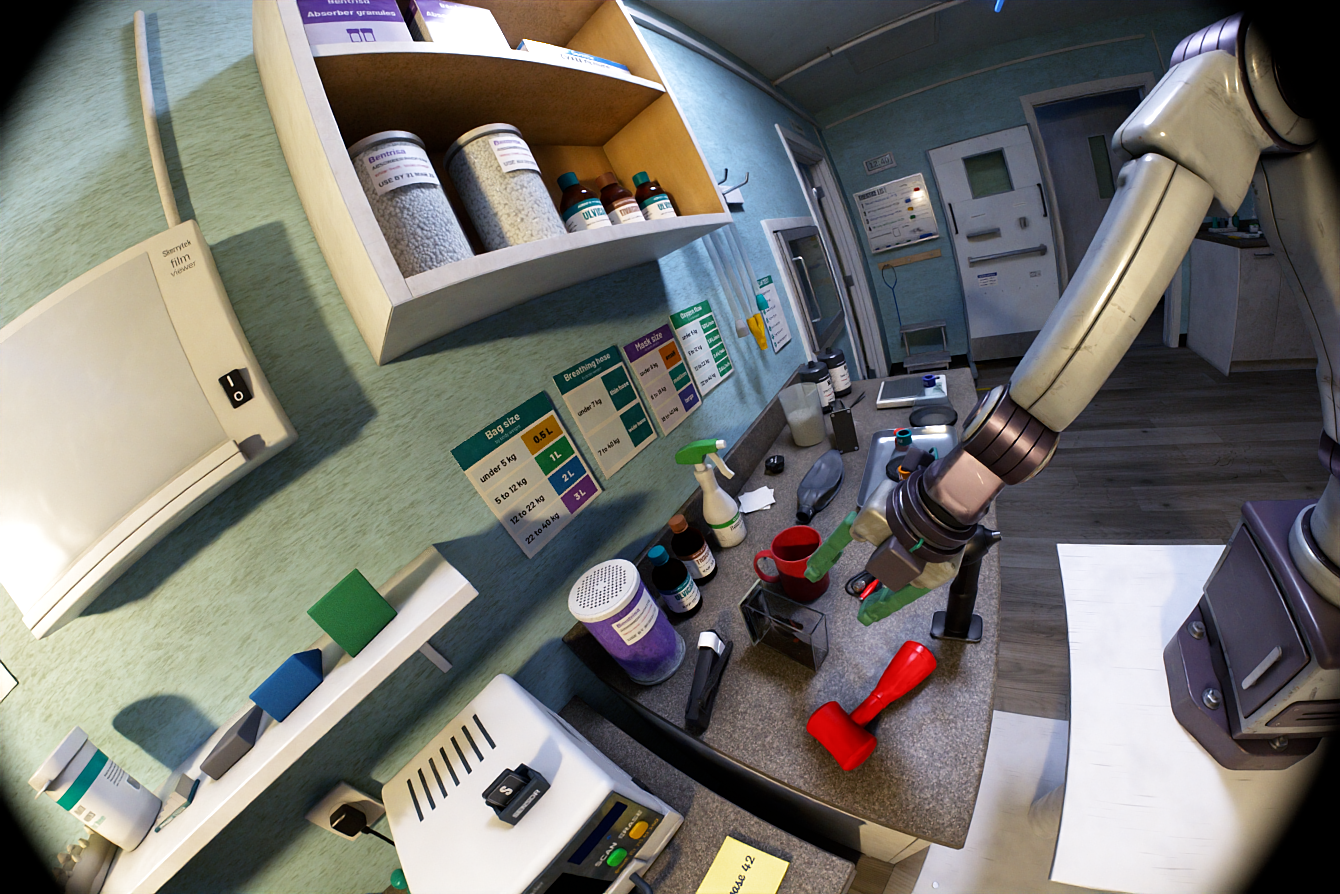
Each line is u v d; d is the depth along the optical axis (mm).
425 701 378
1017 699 701
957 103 1485
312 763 255
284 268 276
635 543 665
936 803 211
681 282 785
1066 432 1408
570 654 551
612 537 627
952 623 348
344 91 195
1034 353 128
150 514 147
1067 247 2065
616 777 273
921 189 2042
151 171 127
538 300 531
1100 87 745
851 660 404
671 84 802
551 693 518
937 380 864
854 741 281
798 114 1766
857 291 2462
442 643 408
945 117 1604
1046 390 121
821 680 400
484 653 448
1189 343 1084
